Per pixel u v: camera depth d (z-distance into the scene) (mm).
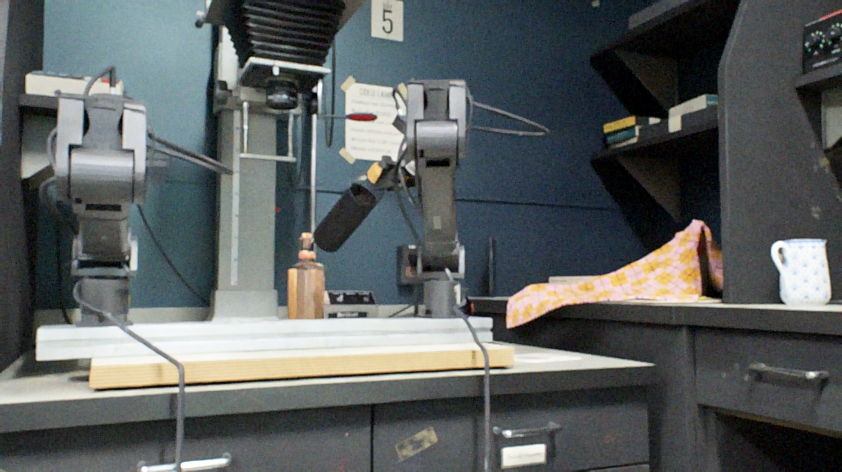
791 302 1179
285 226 1760
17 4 1118
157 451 871
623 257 2198
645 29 1952
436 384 1008
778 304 1264
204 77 1701
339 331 1088
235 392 892
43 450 821
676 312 1177
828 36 1256
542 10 2126
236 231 1576
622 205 2200
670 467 1202
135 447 861
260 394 904
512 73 2068
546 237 2083
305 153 1793
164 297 1633
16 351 1234
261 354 981
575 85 2161
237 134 1590
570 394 1129
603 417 1153
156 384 883
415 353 1030
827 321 951
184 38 1687
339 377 995
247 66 1240
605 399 1157
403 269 1838
